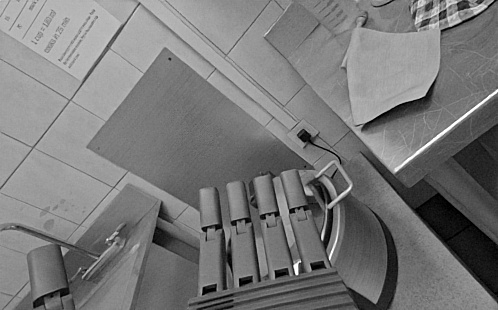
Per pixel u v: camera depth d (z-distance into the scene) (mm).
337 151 1182
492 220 521
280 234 196
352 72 517
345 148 1180
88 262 1239
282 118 1062
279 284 153
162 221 1146
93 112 994
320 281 148
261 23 933
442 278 727
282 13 907
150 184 1144
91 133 1025
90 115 998
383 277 763
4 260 1213
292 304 139
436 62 472
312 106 1080
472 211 518
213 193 221
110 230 1184
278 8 920
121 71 947
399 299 768
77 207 1149
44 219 1154
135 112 1003
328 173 1226
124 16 882
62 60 911
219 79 993
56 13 858
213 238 206
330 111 1099
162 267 1007
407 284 772
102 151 1052
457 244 1185
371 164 1071
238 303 146
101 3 863
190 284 1038
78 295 1204
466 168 1051
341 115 574
